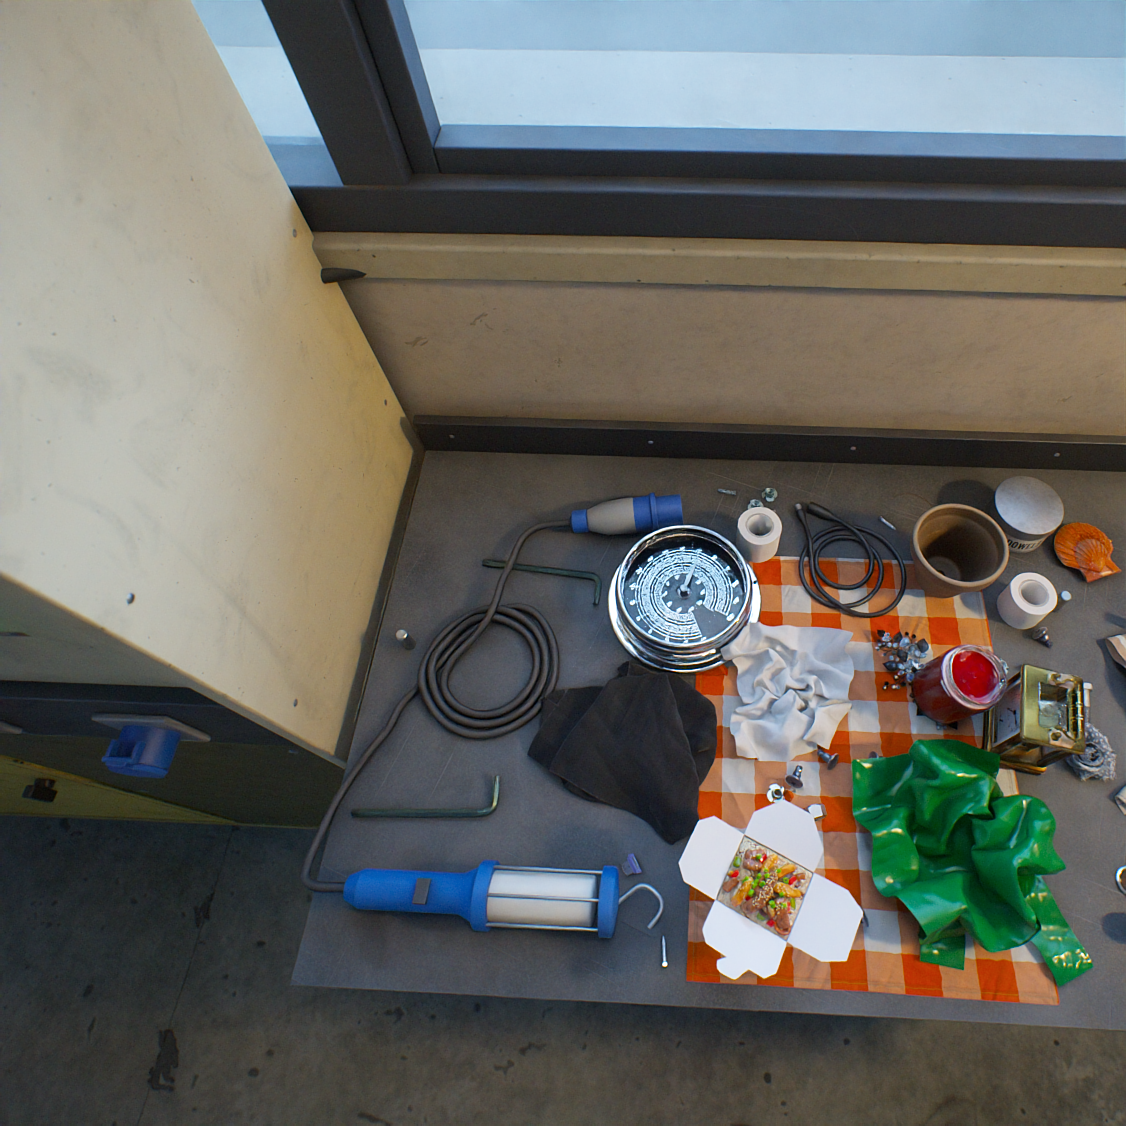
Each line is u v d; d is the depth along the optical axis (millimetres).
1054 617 982
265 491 754
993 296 893
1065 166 754
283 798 1271
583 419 1070
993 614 985
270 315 753
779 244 818
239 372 705
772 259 816
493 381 1071
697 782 862
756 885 727
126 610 573
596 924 806
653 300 924
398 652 966
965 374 1014
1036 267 808
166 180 601
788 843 756
